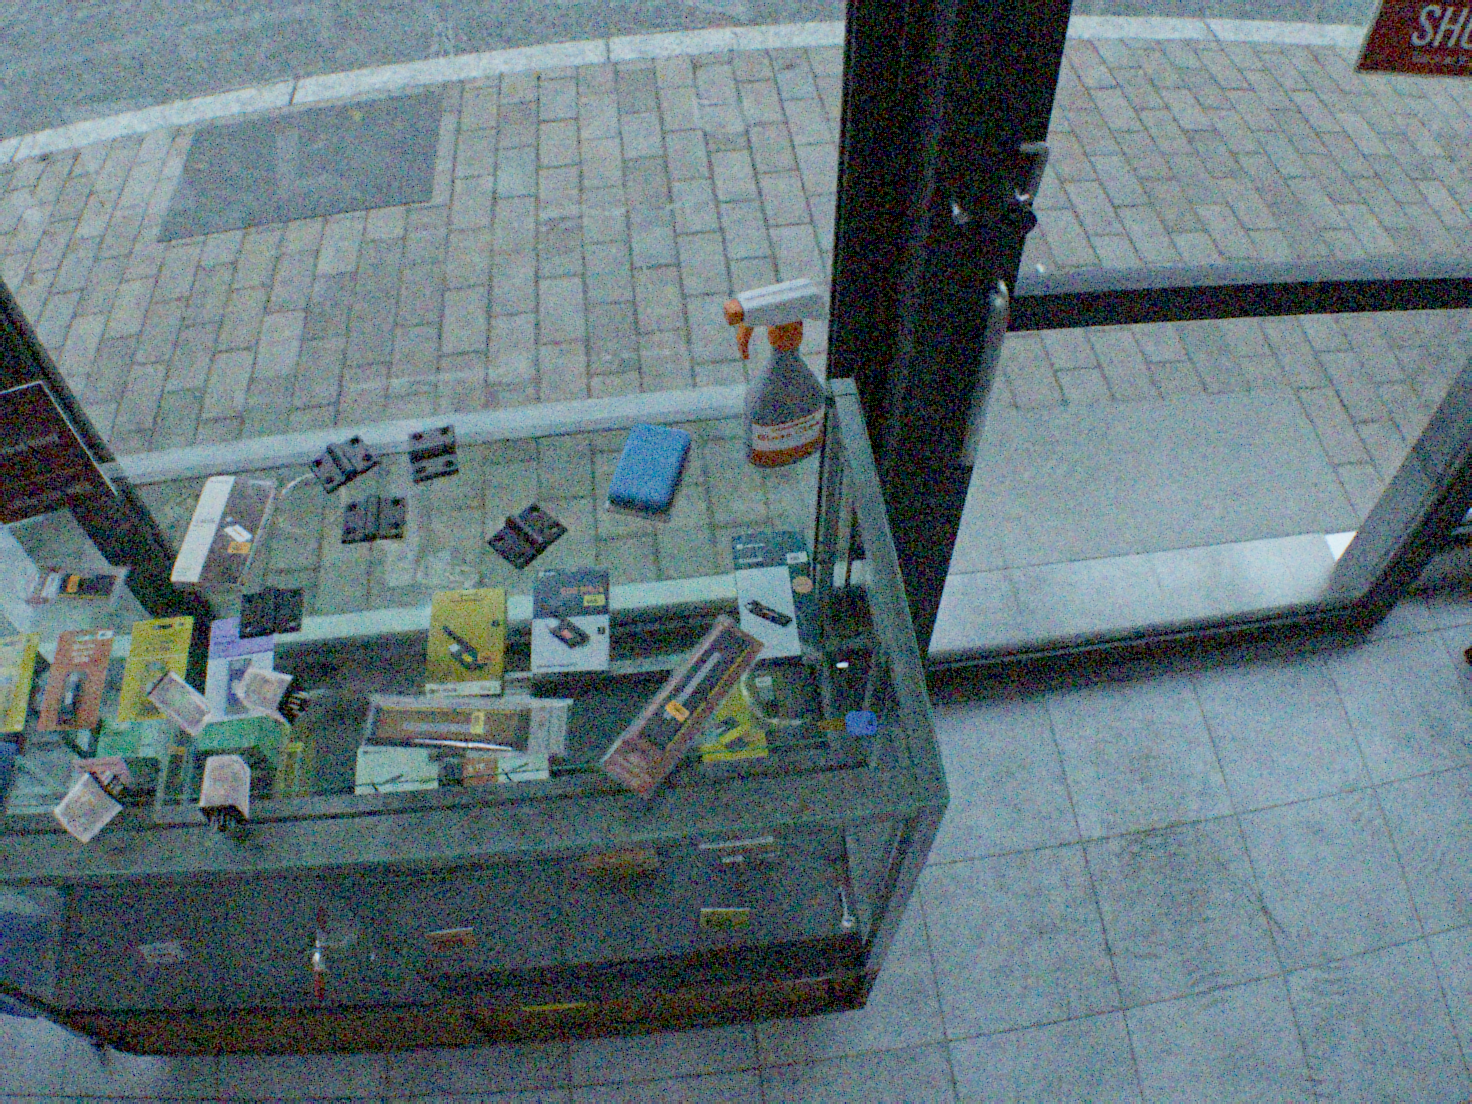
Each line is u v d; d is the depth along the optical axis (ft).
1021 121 3.519
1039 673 6.804
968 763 6.539
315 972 3.875
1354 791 6.305
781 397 3.591
